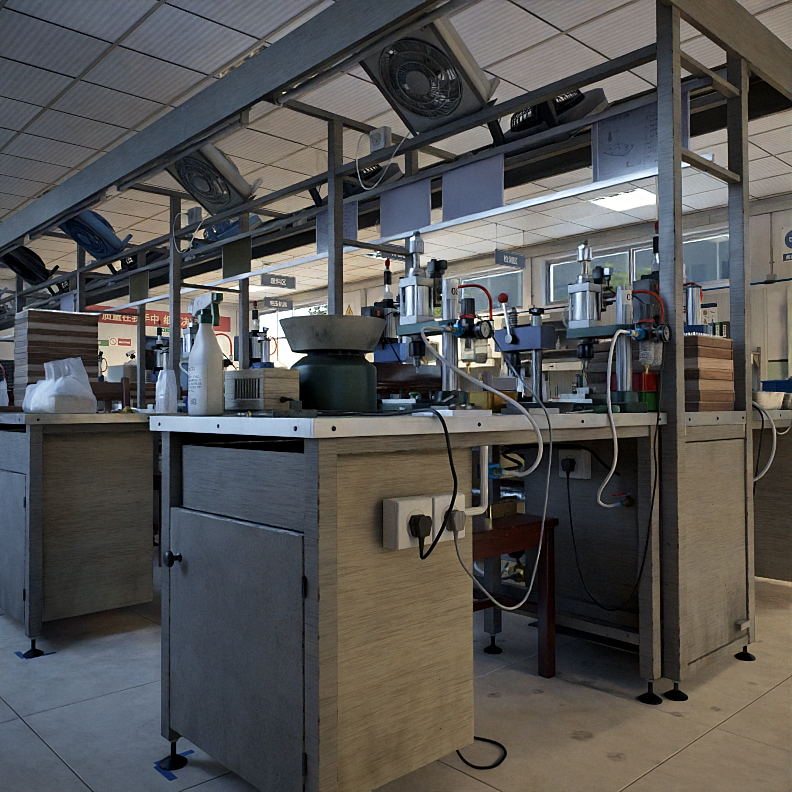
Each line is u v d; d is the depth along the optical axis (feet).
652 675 6.221
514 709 6.123
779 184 22.748
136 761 5.250
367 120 17.510
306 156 20.038
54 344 12.656
